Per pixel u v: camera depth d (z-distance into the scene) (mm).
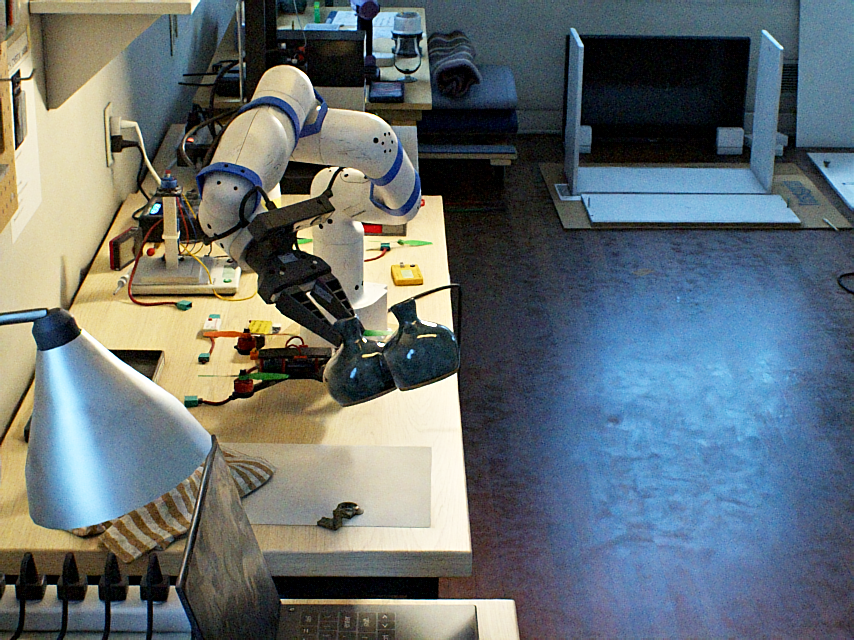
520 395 4414
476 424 4242
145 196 3409
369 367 2079
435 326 2059
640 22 6750
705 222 5749
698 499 3873
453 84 6042
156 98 3962
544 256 5458
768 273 5333
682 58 6547
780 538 3703
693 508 3831
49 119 2730
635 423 4260
